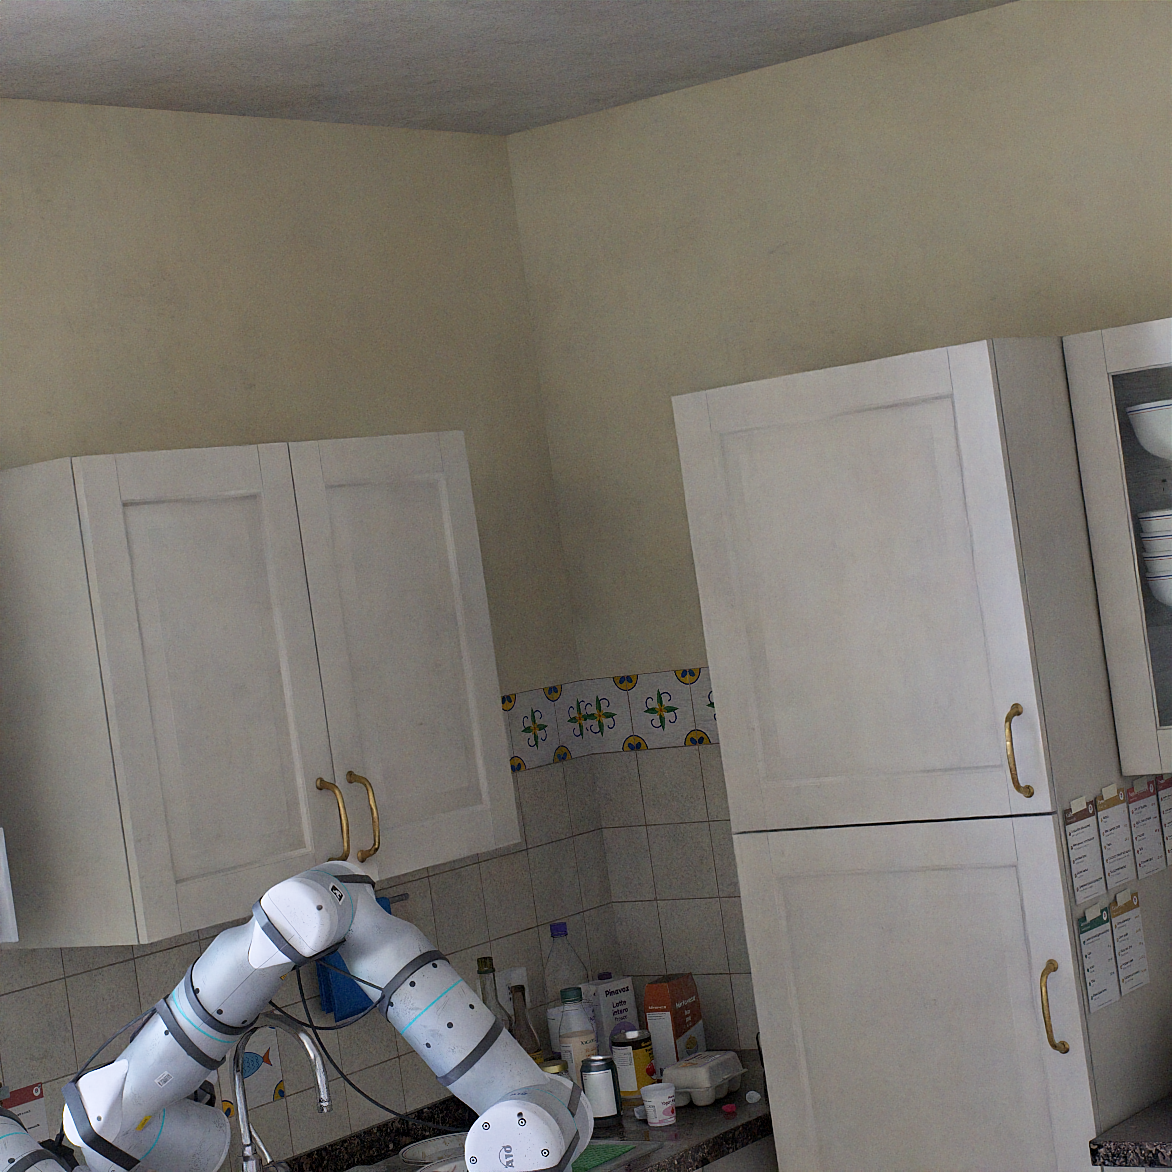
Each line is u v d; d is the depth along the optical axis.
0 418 4.225
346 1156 4.648
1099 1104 4.155
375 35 4.219
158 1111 3.440
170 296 4.557
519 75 4.731
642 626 5.272
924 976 4.294
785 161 4.987
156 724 3.977
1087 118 4.624
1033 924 4.170
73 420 4.349
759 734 4.445
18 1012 4.124
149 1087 3.415
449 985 3.387
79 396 4.365
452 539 4.567
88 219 4.423
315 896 3.330
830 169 4.932
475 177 5.270
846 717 4.337
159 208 4.558
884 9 4.590
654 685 5.265
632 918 5.346
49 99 4.366
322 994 4.614
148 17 3.873
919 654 4.248
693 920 5.259
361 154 4.999
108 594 3.917
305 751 4.217
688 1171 4.423
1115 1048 4.219
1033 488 4.198
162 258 4.551
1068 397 4.331
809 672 4.371
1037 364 4.255
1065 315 4.681
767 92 4.996
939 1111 4.300
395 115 4.959
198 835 4.012
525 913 5.146
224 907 4.038
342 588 4.339
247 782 4.108
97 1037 4.246
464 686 4.561
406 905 4.872
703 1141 4.467
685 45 4.666
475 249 5.245
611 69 4.797
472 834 4.525
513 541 5.243
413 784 4.418
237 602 4.132
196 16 3.909
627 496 5.265
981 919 4.224
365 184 4.999
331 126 4.939
